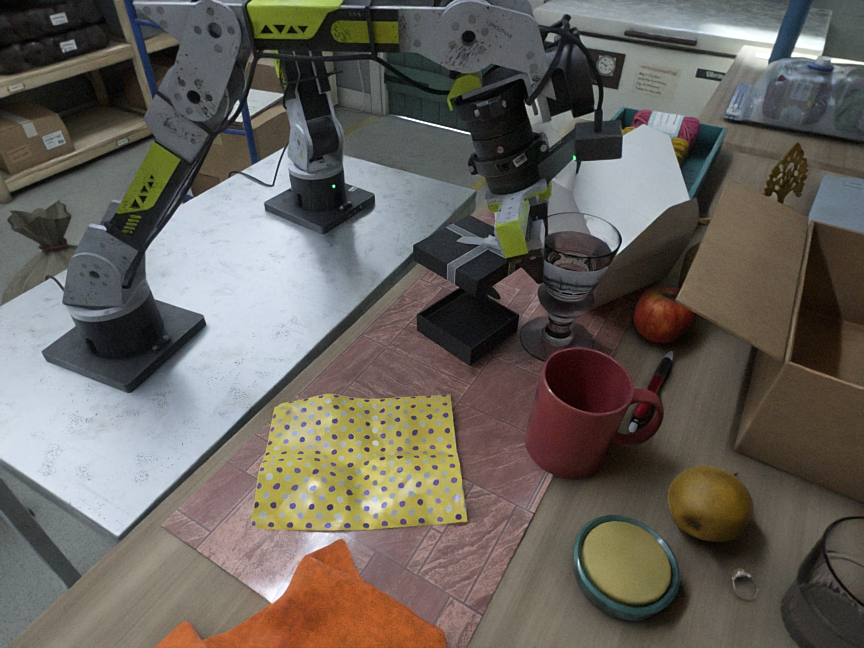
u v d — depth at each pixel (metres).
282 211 0.994
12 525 0.917
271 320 0.796
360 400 0.610
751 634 0.442
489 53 0.472
